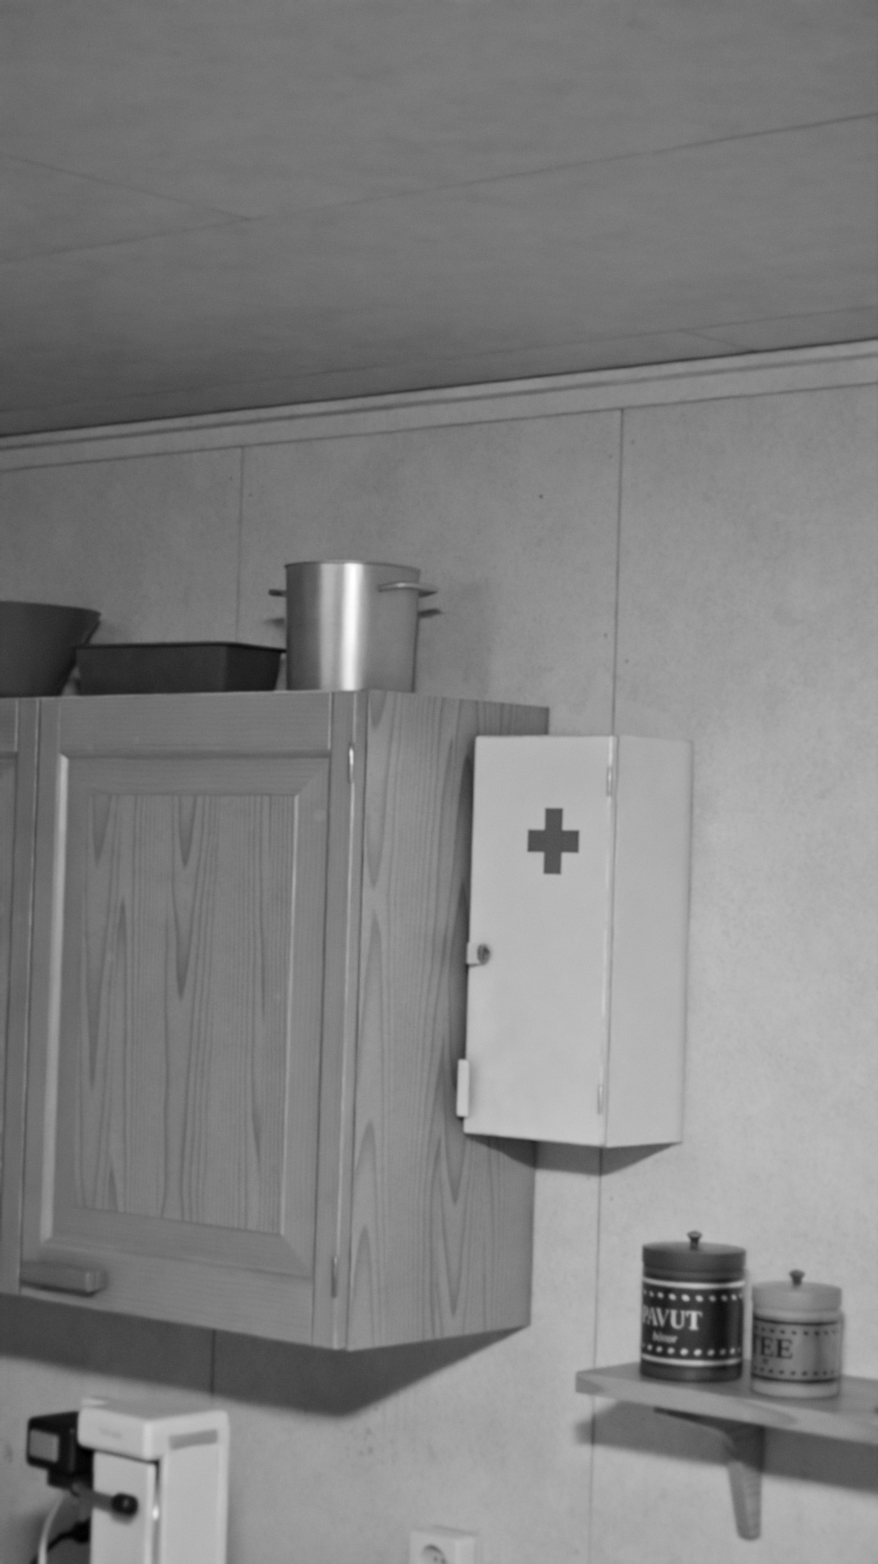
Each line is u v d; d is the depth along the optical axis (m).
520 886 3.236
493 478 3.477
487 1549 3.413
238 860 3.271
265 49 2.091
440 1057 3.267
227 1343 3.697
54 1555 3.885
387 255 2.770
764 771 3.210
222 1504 3.192
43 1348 3.916
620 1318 3.304
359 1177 3.171
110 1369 3.832
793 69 2.100
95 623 3.820
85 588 3.928
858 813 3.130
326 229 2.666
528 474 3.443
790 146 2.318
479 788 3.280
